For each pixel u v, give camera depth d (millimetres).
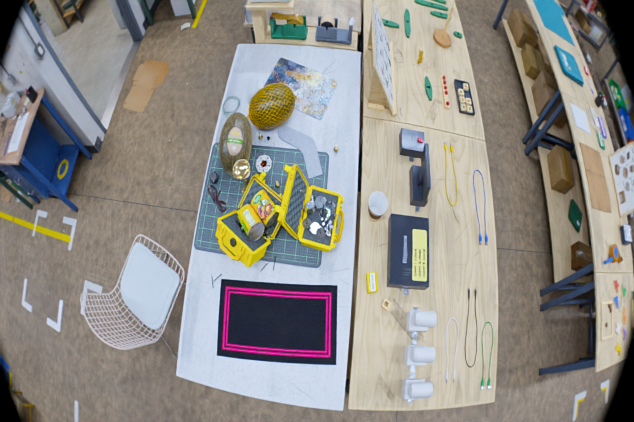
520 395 1804
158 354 1956
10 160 1394
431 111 1620
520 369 1869
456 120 1606
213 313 1277
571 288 1864
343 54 1685
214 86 2624
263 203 1274
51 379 1802
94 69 2828
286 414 1859
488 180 1497
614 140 1958
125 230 2233
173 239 2212
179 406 1851
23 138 1442
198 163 2395
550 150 2230
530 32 2450
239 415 1851
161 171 2383
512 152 2425
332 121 1547
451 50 1774
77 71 2858
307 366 1215
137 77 2717
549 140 2312
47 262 2135
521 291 2054
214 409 1858
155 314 1587
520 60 2556
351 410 1863
